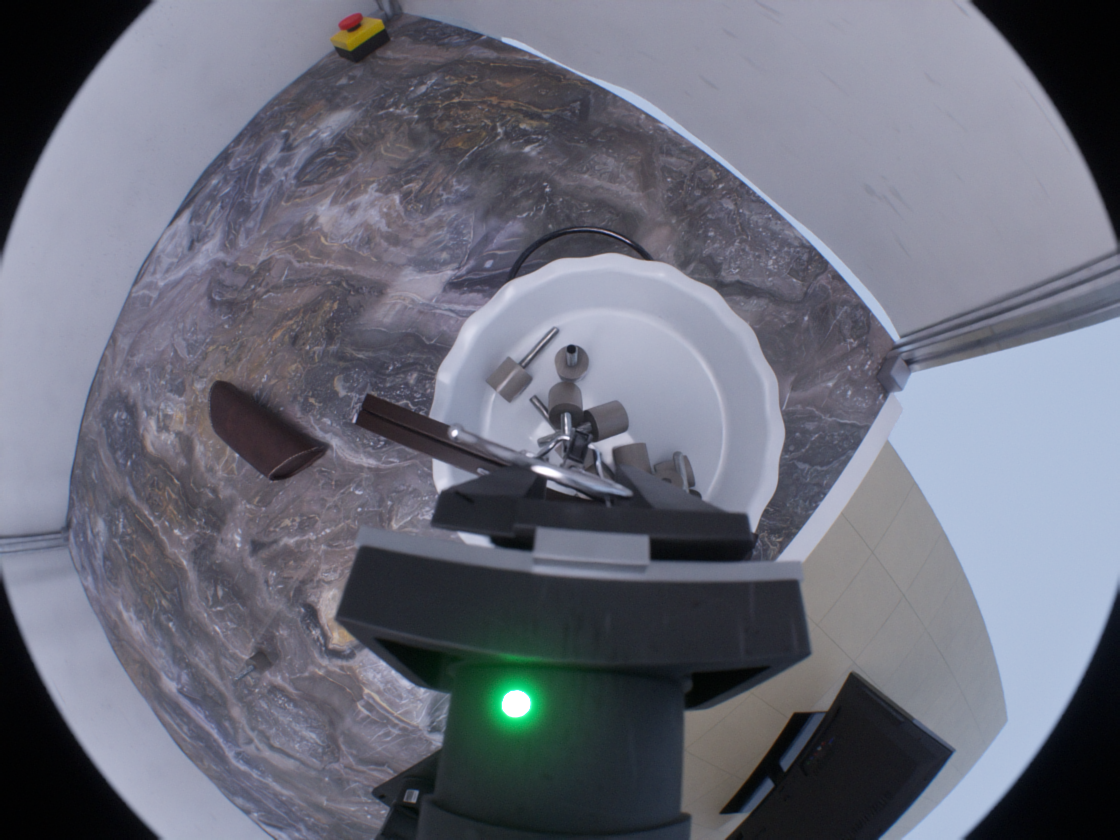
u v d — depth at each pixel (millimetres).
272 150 408
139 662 365
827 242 371
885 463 1069
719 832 979
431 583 77
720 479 337
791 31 176
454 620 71
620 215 384
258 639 366
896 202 247
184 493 380
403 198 392
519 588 78
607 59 355
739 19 200
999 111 74
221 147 409
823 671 1029
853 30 130
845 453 363
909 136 177
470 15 387
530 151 391
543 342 332
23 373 180
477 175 391
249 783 347
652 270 306
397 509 372
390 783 340
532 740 59
